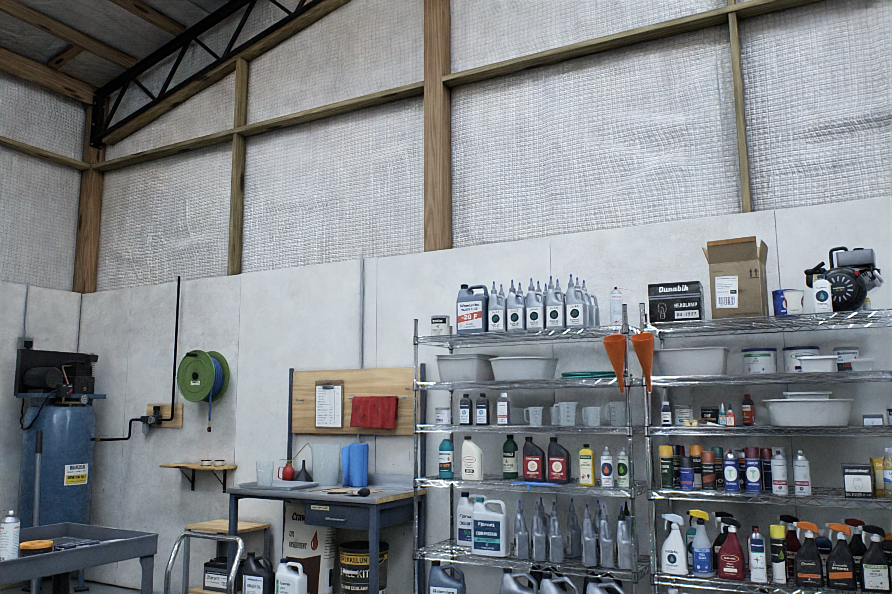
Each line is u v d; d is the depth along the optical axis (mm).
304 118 5447
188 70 6262
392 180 5059
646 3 4334
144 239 6246
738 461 3282
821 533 3253
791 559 3269
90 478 5607
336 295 5015
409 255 4771
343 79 5392
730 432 3461
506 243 4446
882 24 3700
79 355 5992
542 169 4536
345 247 5188
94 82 6694
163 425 5643
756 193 3913
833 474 3455
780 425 3274
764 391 3649
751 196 3925
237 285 5473
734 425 3294
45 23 5724
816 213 3639
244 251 5665
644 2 4340
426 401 4569
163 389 5711
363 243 5114
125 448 5835
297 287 5191
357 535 4684
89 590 5569
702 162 4069
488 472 4307
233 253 5594
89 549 2891
